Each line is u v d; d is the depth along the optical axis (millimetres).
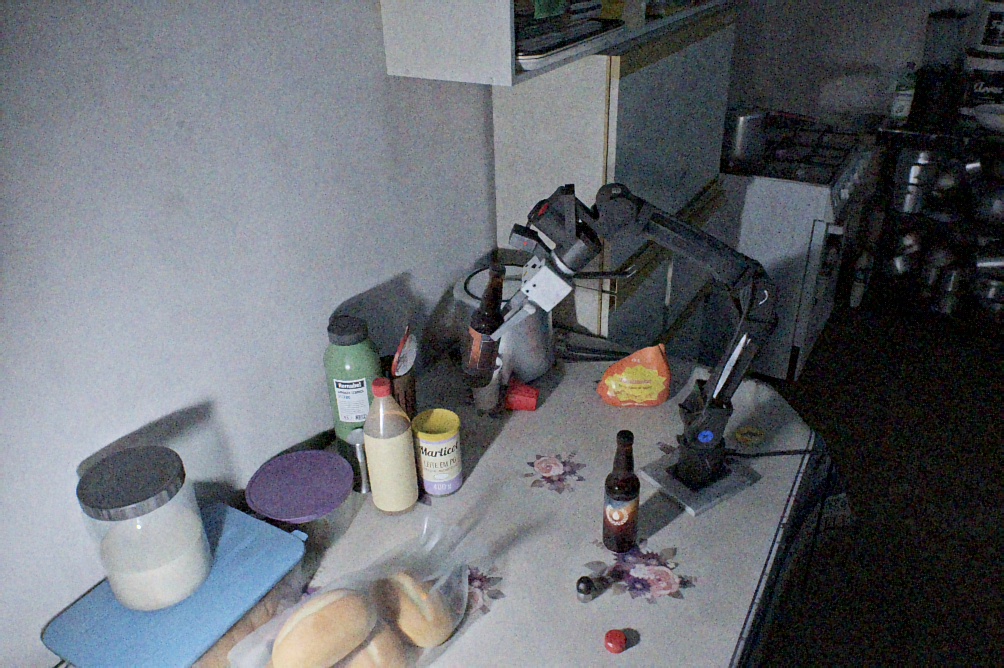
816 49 3744
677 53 1903
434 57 1426
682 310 2453
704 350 2902
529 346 1744
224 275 1268
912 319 3638
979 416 2966
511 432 1641
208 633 1080
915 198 3395
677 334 2514
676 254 2253
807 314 2966
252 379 1377
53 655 1155
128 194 1086
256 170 1274
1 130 924
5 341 986
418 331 1803
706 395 1380
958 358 3330
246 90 1220
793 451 1537
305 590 1281
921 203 3411
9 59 913
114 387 1138
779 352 3093
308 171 1377
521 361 1754
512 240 1226
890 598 2226
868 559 2356
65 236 1022
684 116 2062
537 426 1657
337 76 1384
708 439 1388
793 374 3260
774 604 1508
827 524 1690
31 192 971
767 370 3156
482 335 1309
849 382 3195
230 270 1276
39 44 938
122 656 1051
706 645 1159
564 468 1533
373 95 1479
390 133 1549
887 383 3180
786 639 2115
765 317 1265
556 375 1830
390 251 1639
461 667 1145
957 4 3382
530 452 1581
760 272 1245
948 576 2290
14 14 907
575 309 1952
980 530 2447
